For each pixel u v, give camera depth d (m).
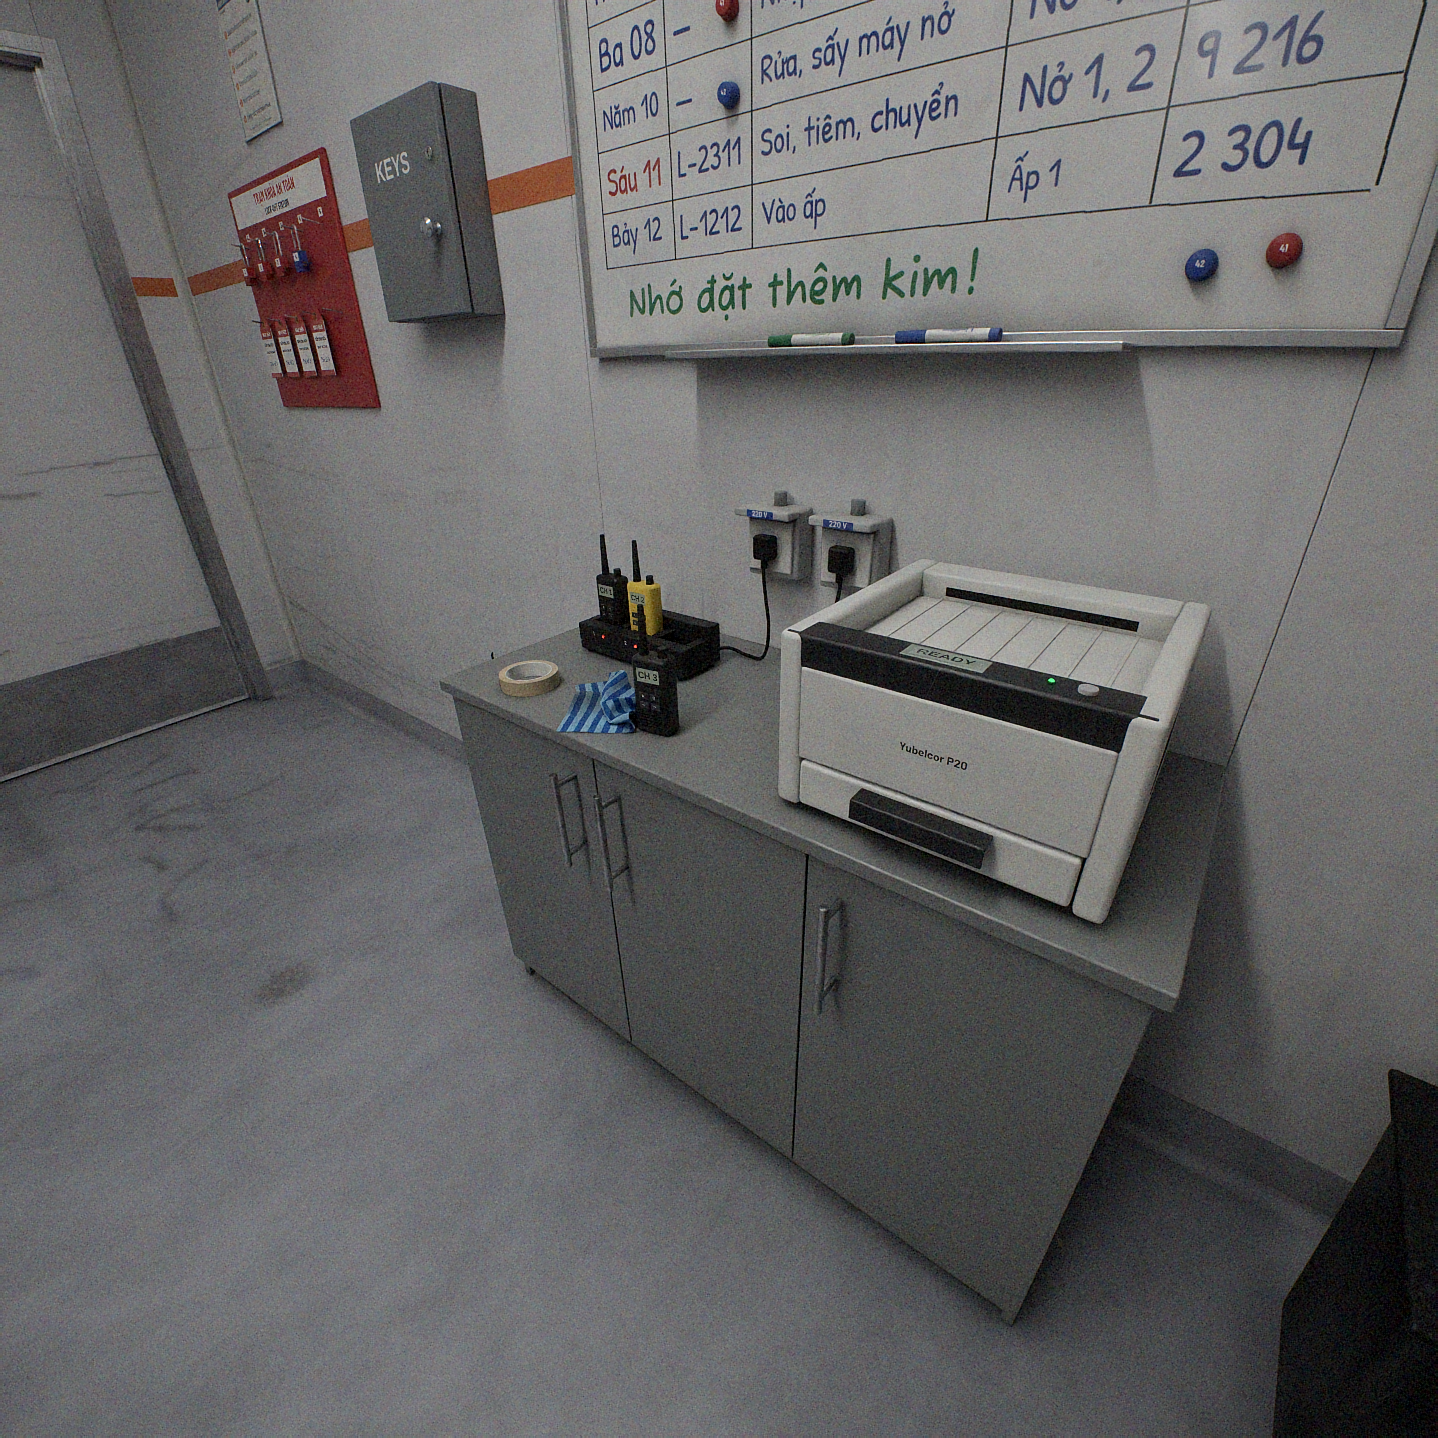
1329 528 0.711
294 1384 0.866
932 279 0.840
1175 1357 0.878
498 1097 1.239
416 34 1.204
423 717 2.319
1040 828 0.606
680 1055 1.158
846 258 0.892
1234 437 0.732
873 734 0.679
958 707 0.612
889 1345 0.905
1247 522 0.754
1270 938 0.909
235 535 2.533
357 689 2.592
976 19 0.708
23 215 1.897
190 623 2.547
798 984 0.875
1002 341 0.816
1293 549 0.737
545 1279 0.981
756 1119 1.083
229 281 2.003
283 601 2.731
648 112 0.978
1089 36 0.659
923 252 0.833
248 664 2.688
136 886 1.760
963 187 0.780
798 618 1.193
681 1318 0.937
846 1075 0.888
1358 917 0.832
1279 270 0.644
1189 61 0.622
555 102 1.085
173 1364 0.880
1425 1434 0.606
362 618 2.320
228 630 2.638
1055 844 0.602
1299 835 0.840
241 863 1.844
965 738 0.618
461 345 1.461
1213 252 0.665
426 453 1.700
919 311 0.864
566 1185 1.101
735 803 0.807
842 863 0.726
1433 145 0.550
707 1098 1.229
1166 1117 1.115
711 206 0.977
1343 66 0.563
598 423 1.304
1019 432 0.864
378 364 1.682
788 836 0.761
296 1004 1.425
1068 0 0.657
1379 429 0.656
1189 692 0.858
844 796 0.731
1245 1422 0.813
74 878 1.789
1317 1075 0.936
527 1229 1.042
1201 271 0.668
